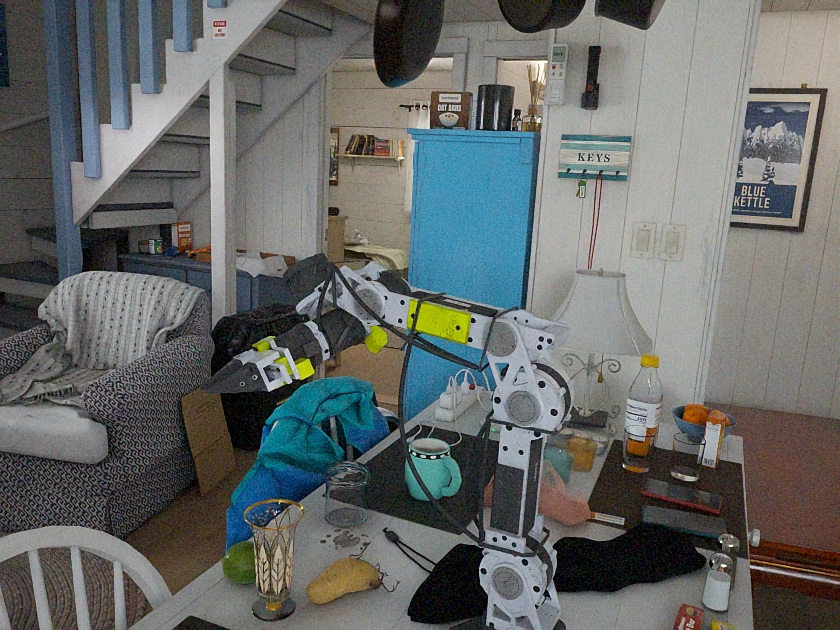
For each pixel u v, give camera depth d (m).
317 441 1.489
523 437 0.815
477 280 2.500
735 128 2.081
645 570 1.127
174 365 2.741
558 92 2.245
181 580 2.302
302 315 3.526
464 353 2.570
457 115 2.475
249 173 4.244
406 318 0.864
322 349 0.916
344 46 3.802
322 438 1.493
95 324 3.010
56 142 3.712
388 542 1.200
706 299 2.197
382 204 7.458
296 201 4.144
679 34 2.097
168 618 0.973
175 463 2.827
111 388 2.420
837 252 3.069
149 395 2.580
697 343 2.230
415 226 2.560
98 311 3.011
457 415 1.813
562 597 1.071
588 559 1.128
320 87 3.942
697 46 2.083
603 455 1.627
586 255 2.324
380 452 1.569
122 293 2.994
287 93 3.995
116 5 3.394
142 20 3.346
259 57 3.639
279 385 0.855
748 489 2.280
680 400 2.283
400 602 1.037
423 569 1.125
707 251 2.171
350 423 1.618
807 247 3.112
